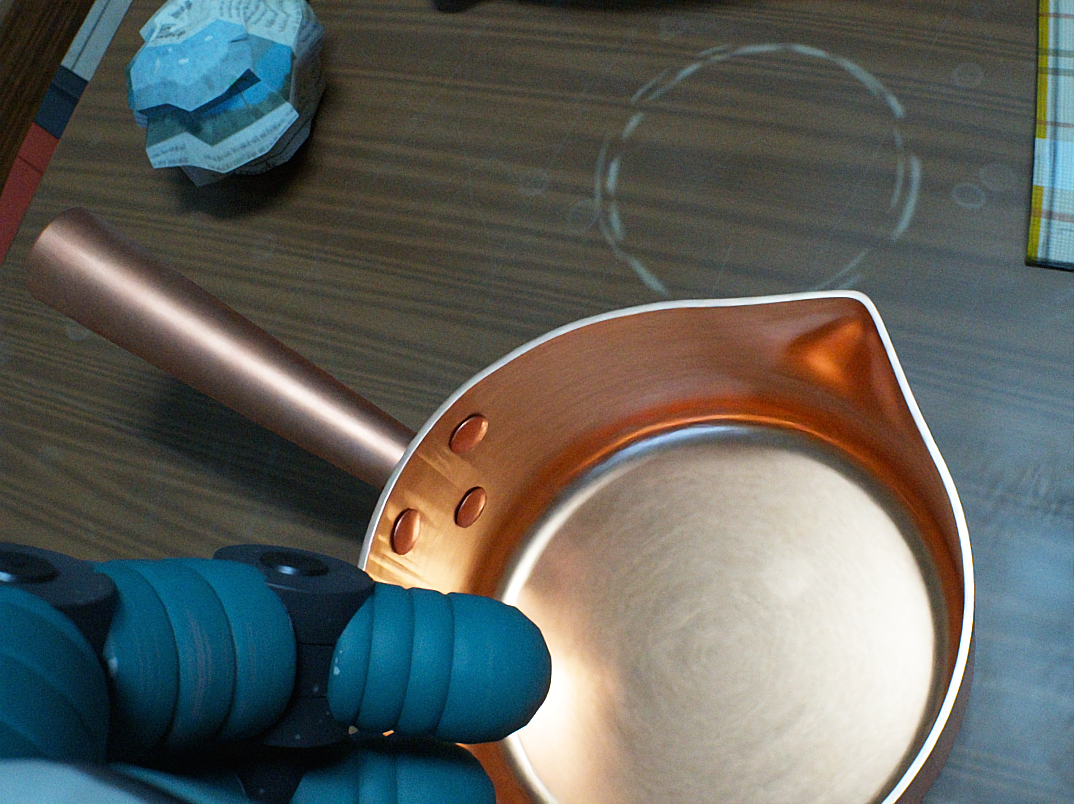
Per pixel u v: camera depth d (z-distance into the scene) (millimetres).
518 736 349
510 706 107
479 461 332
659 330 309
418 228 424
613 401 346
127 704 86
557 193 411
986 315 350
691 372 334
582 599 358
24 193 872
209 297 340
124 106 496
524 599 363
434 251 419
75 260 337
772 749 326
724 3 417
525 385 319
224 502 411
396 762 115
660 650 345
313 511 399
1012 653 316
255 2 412
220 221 455
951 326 353
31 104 626
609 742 341
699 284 383
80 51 1670
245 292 439
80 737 68
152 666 88
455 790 115
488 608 109
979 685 316
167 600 92
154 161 434
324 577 106
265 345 332
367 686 104
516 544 367
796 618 336
